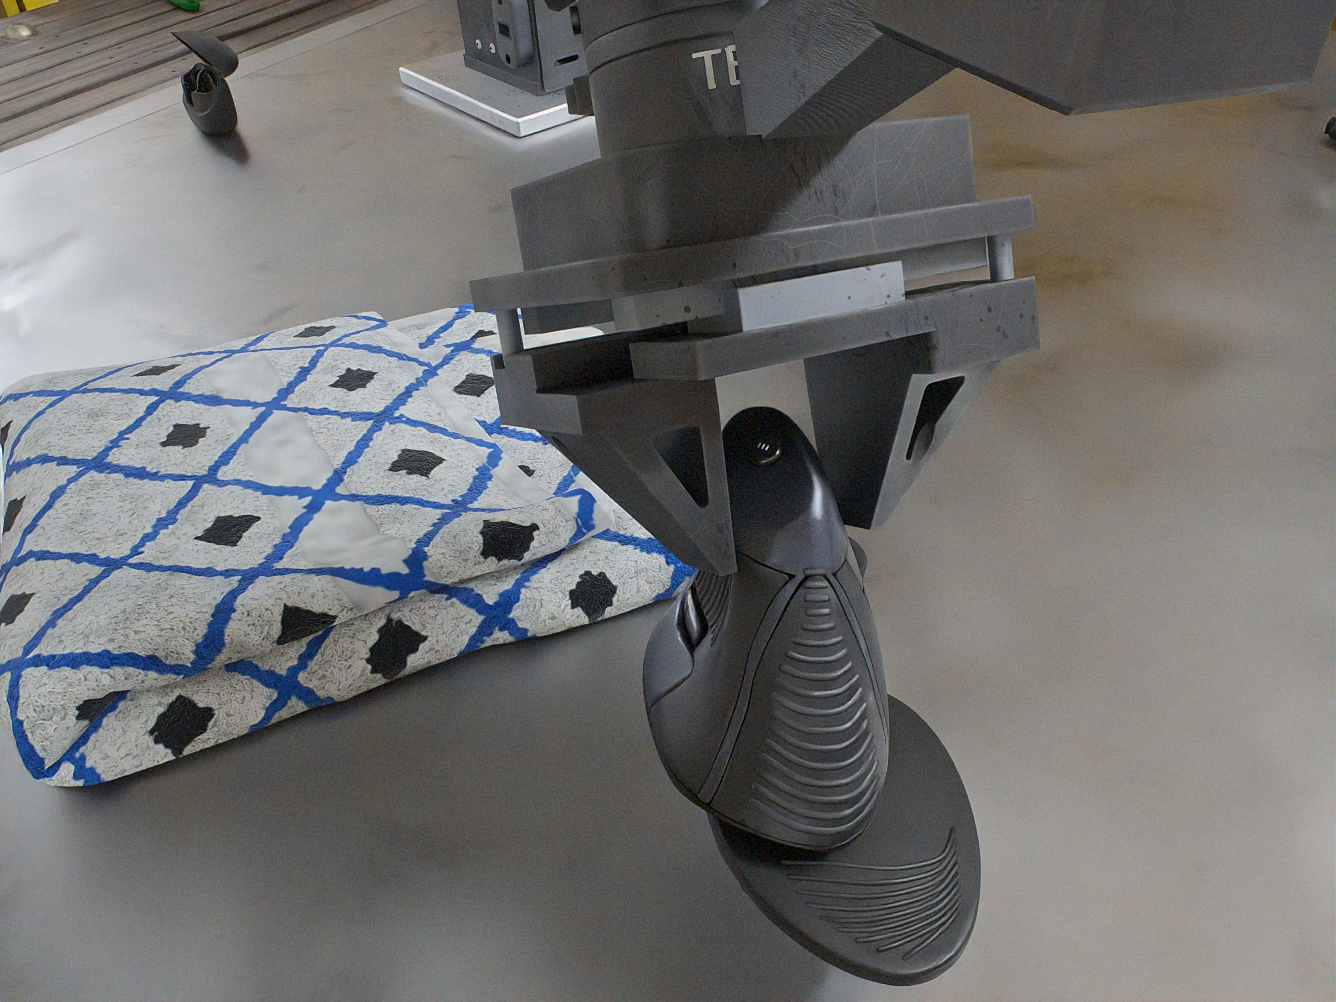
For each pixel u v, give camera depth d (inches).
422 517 14.22
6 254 24.09
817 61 7.28
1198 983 10.17
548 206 9.05
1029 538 15.06
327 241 23.70
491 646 14.03
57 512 14.76
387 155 27.42
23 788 12.67
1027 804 11.77
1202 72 5.29
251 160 27.66
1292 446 16.32
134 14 59.95
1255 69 5.44
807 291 8.49
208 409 16.57
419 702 13.36
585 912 11.07
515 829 11.88
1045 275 20.79
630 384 8.85
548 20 27.84
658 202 7.86
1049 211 22.91
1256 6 5.20
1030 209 9.40
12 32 56.98
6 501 15.71
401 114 29.69
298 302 21.60
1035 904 10.87
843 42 6.96
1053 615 13.91
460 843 11.78
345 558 13.45
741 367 8.16
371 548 13.59
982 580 14.47
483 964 10.70
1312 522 15.00
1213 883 10.94
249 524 14.36
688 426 9.15
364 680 13.20
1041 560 14.70
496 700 13.32
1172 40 5.10
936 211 8.90
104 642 12.33
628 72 8.61
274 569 13.43
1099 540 14.95
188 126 29.88
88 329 21.21
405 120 29.31
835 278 8.61
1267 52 5.41
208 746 12.83
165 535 14.27
